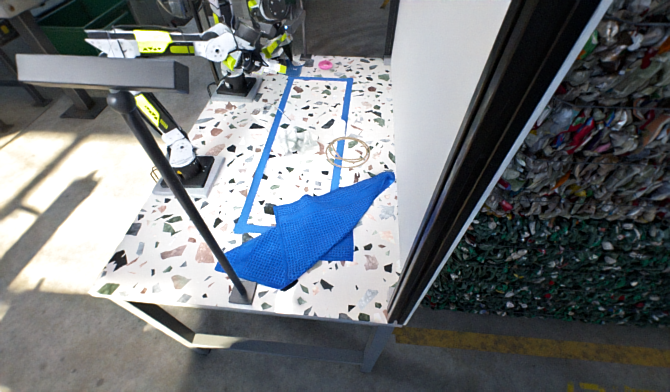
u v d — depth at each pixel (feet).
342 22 12.701
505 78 0.755
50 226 6.188
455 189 1.093
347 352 3.991
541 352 4.628
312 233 2.890
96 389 4.364
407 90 3.062
